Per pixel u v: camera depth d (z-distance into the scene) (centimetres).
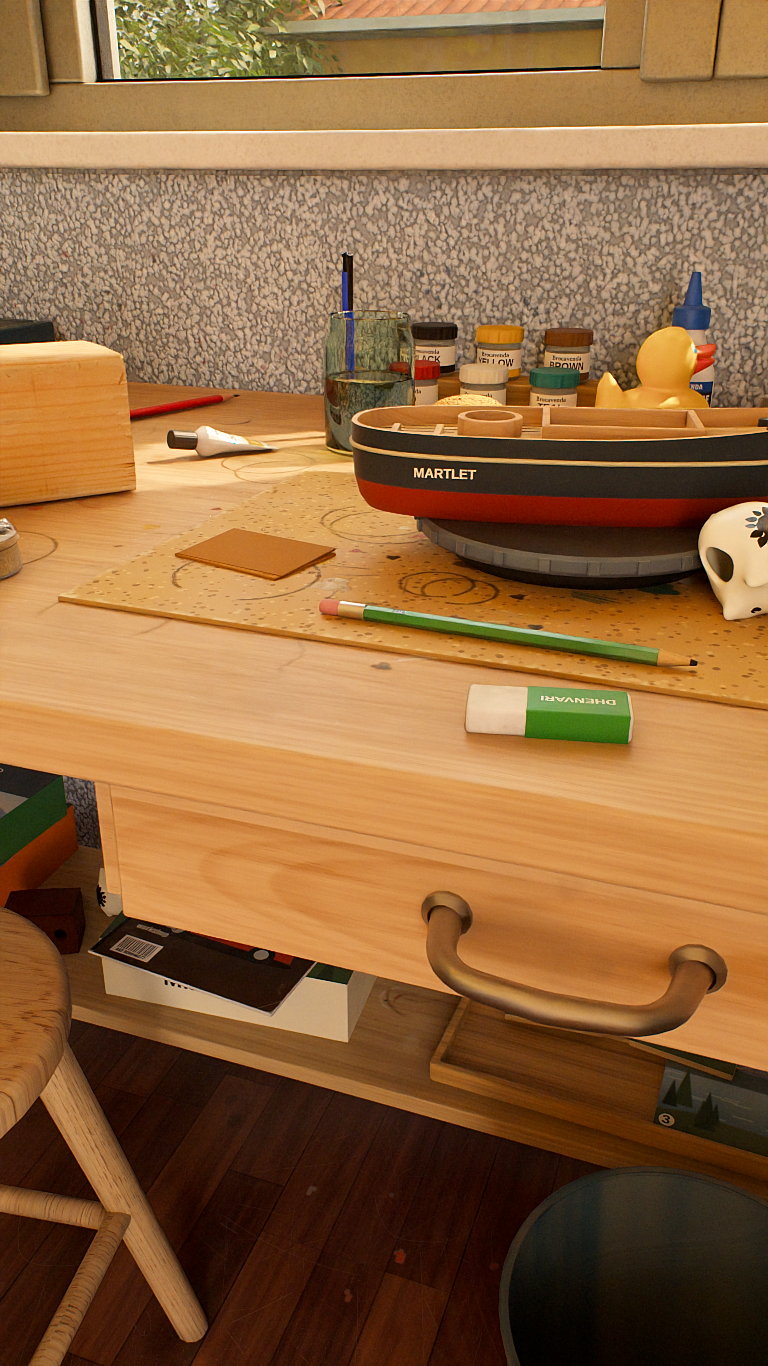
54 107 117.0
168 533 65.4
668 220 94.3
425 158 93.4
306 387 111.2
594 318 99.2
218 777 41.6
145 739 42.1
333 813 40.4
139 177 108.8
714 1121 95.9
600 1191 82.0
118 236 111.9
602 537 55.6
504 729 41.3
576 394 90.5
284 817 41.4
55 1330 79.2
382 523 66.5
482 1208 111.1
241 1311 101.1
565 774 38.8
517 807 37.7
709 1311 84.7
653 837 36.3
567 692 42.3
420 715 43.1
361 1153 117.2
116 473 72.6
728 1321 84.0
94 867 133.5
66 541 63.8
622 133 87.7
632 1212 83.3
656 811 36.5
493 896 42.5
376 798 39.5
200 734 41.5
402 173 100.3
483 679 46.2
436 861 42.8
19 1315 100.9
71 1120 82.0
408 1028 108.2
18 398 67.7
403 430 61.5
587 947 41.9
